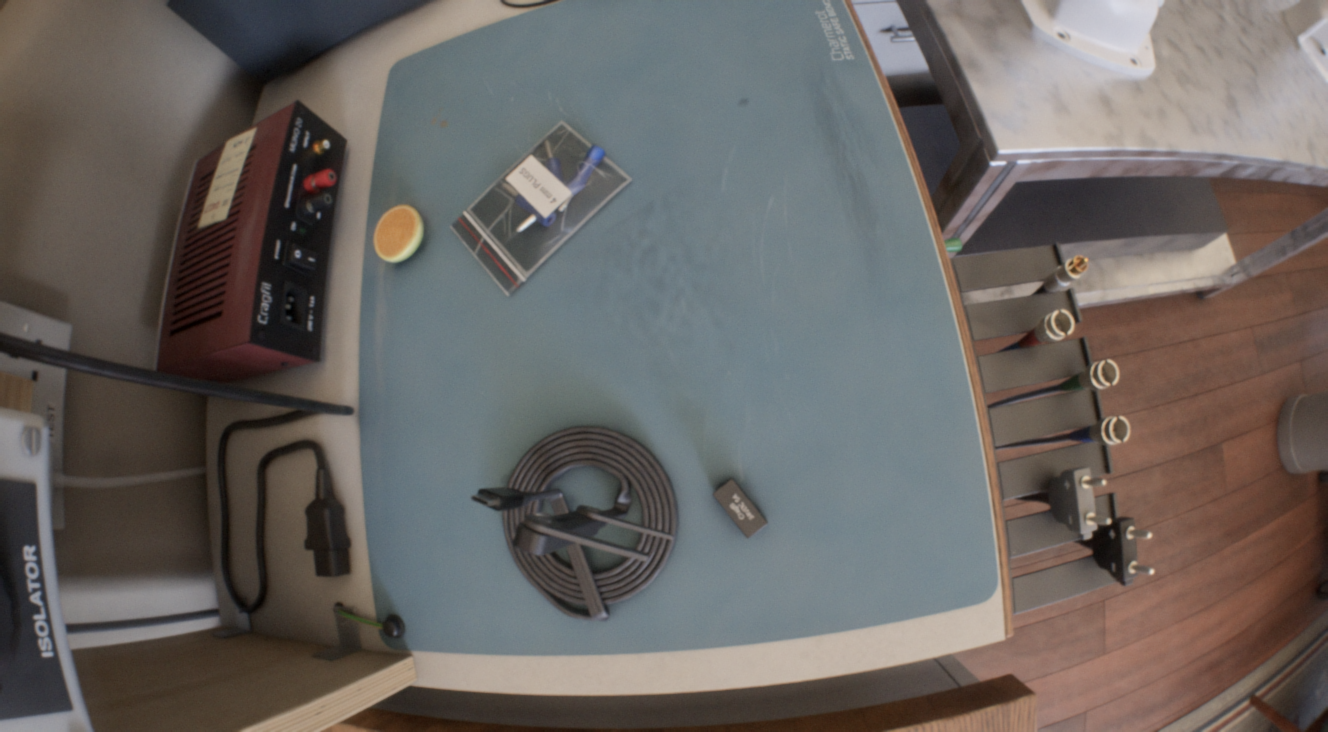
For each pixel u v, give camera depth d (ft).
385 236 1.036
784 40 1.027
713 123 1.012
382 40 1.269
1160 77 0.991
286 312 1.002
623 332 0.960
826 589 0.824
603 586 0.856
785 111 0.992
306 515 0.946
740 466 0.884
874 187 0.934
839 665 0.801
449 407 0.992
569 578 0.866
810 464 0.866
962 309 0.876
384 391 1.025
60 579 0.594
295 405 0.728
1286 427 2.414
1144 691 2.458
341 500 1.006
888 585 0.808
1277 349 2.630
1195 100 0.960
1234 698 2.167
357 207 1.143
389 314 1.057
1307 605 2.101
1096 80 1.024
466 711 1.180
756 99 1.007
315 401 0.786
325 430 1.044
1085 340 0.817
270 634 0.984
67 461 0.701
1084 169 1.111
